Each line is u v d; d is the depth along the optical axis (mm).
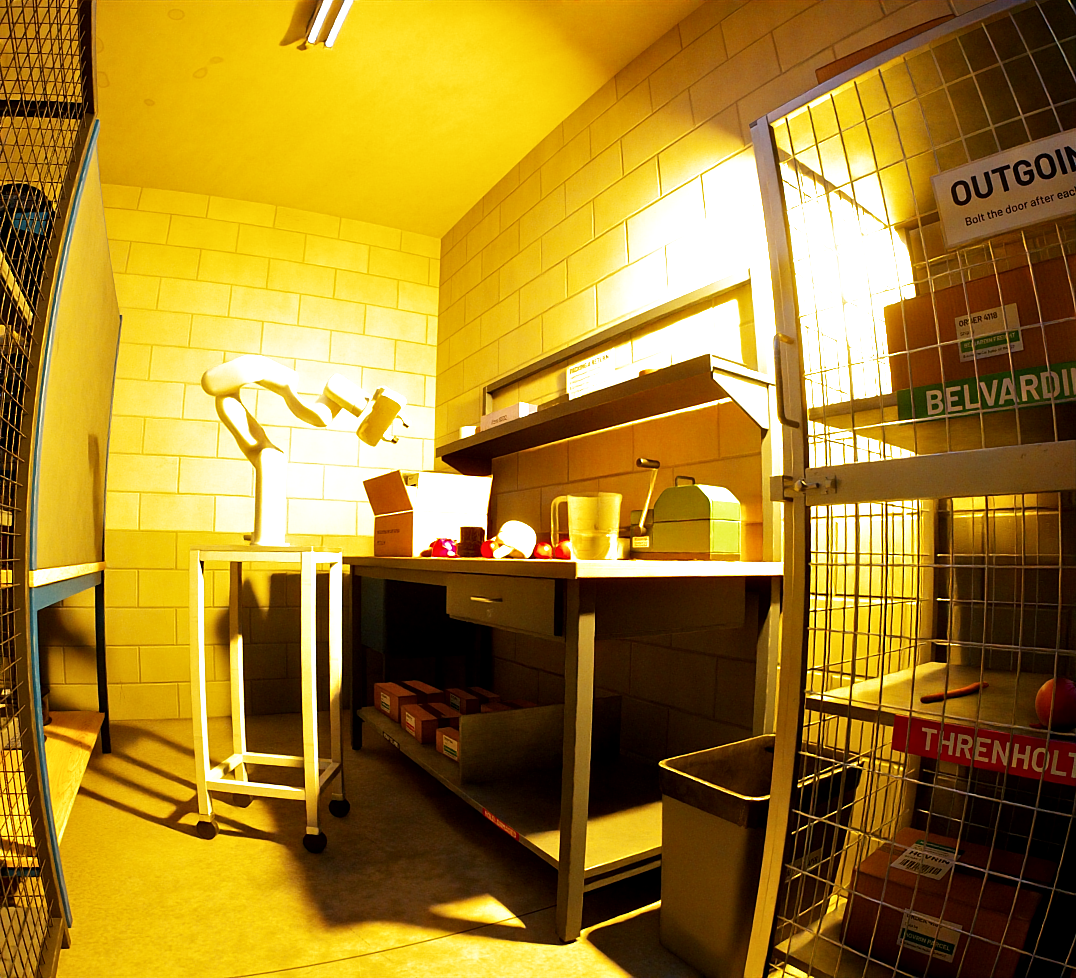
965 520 1180
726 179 1768
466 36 2031
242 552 1735
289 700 3377
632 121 2158
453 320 3613
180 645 3096
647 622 1442
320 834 1725
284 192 3177
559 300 2630
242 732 2022
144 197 2939
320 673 3467
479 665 3092
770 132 910
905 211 1151
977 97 723
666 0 1763
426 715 2358
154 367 3022
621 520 2267
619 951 1250
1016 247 1011
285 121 2530
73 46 1739
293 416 3399
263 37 1944
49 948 935
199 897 1390
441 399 3734
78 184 1154
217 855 1637
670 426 2044
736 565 1487
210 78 2145
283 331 3362
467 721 1872
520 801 1731
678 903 1214
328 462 3499
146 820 1807
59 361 1303
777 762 947
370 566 2569
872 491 797
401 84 2326
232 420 1817
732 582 1590
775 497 932
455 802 2188
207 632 3168
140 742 2618
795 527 916
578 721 1290
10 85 1842
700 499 1587
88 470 1942
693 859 1180
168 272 3035
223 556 1737
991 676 992
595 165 2382
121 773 2198
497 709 2418
